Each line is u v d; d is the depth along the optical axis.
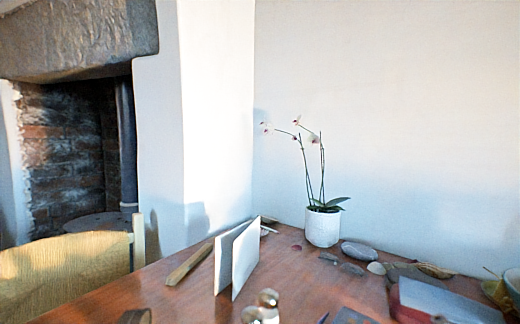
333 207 0.801
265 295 0.439
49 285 0.770
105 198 2.115
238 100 0.995
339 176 0.886
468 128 0.695
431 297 0.527
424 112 0.740
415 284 0.549
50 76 1.461
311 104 0.922
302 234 0.914
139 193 0.987
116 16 0.989
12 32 1.519
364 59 0.814
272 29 0.988
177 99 0.812
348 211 0.880
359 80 0.826
